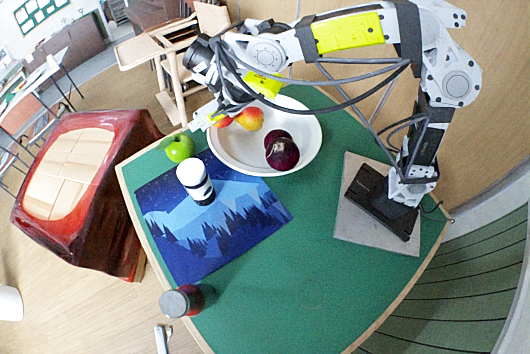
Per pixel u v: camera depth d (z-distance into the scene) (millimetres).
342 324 344
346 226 429
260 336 340
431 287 548
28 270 918
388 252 412
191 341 856
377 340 532
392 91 703
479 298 270
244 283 393
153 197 478
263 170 455
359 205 442
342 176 499
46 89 2258
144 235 437
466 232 590
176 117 1138
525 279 125
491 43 199
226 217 456
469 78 114
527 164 238
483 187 481
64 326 780
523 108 196
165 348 807
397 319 559
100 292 941
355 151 546
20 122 778
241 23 246
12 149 966
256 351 325
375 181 470
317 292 380
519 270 171
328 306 365
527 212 235
